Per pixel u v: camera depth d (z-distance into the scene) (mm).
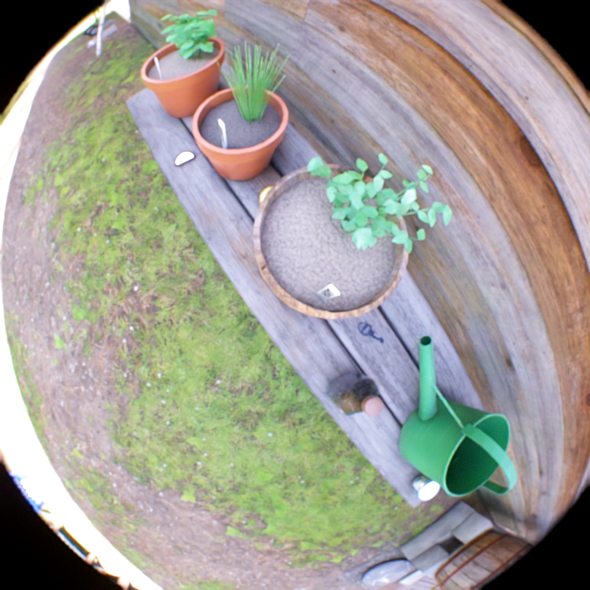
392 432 670
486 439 406
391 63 365
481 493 1245
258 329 1225
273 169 708
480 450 555
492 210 412
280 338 663
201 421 1141
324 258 520
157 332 1161
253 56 667
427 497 590
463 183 437
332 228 528
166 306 1182
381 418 671
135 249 1187
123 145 1229
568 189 227
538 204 305
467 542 827
